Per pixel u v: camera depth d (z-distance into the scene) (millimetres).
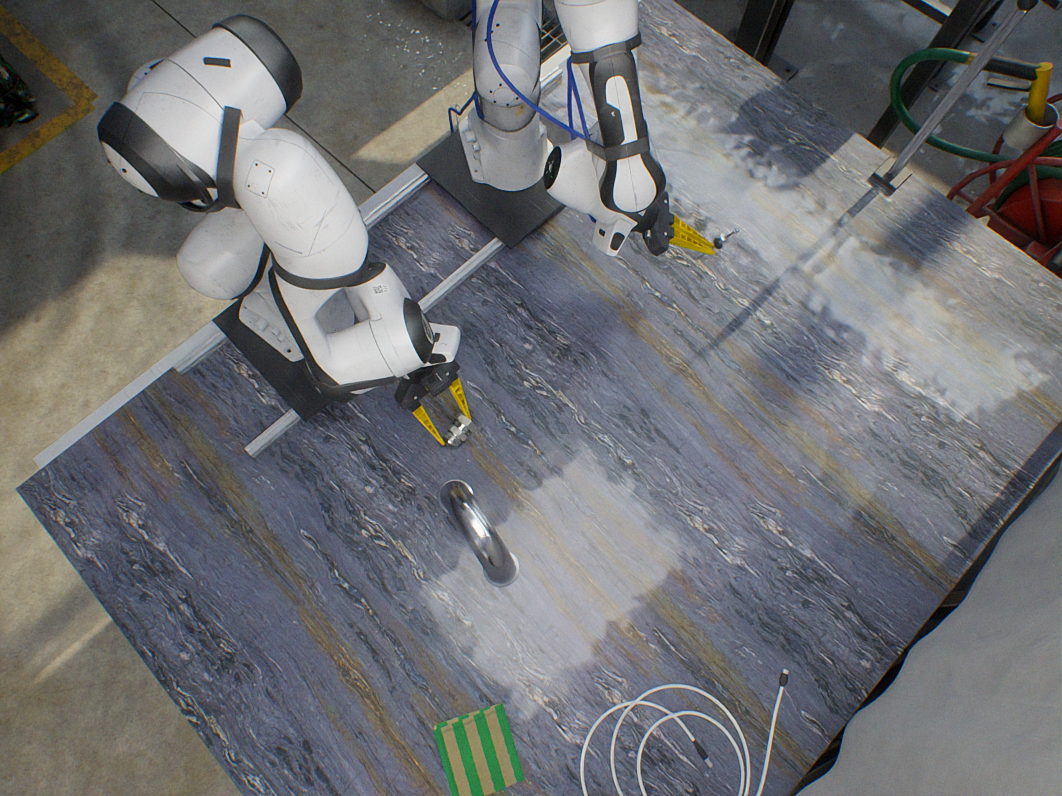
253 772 1124
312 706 1156
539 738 1139
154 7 2851
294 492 1275
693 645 1187
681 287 1415
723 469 1289
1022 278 1420
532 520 1258
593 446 1304
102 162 2598
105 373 2318
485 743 1133
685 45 1625
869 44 2783
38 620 2058
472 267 1407
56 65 2750
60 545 1244
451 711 1153
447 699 1159
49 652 2028
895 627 1196
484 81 1114
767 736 1140
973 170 2583
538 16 1151
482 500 1270
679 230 1277
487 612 1205
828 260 1435
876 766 1007
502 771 1120
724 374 1351
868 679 1169
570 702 1157
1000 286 1414
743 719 1149
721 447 1303
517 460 1295
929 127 1354
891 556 1236
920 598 1212
